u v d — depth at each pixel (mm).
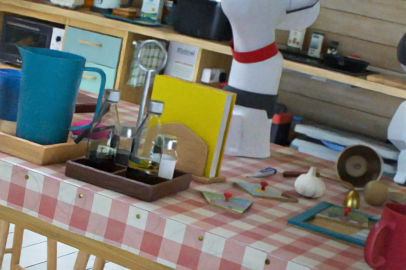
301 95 4770
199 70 4496
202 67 4512
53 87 1715
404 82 4011
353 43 4557
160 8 4876
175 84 1735
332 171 2031
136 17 5063
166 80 1746
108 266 3458
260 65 1969
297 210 1643
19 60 5175
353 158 1959
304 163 2063
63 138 1773
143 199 1532
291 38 4620
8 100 1920
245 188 1710
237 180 1788
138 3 5229
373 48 4502
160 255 1483
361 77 4069
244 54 1964
